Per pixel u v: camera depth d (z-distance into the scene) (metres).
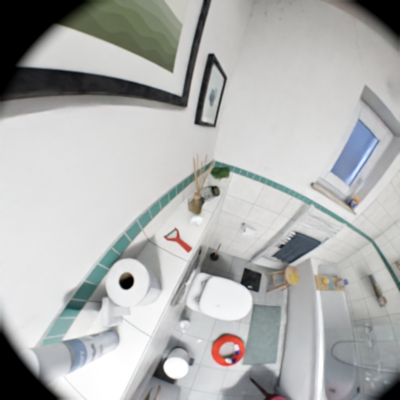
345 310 0.471
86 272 0.100
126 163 0.159
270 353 0.498
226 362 0.420
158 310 0.176
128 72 0.052
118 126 0.105
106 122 0.082
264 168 0.654
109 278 0.130
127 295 0.124
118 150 0.129
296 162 0.553
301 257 0.985
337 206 0.592
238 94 0.401
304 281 0.949
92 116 0.058
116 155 0.129
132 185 0.197
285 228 0.904
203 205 0.445
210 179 0.600
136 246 0.255
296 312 0.763
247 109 0.450
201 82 0.208
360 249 0.693
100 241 0.138
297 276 0.967
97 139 0.083
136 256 0.261
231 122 0.526
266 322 0.810
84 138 0.063
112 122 0.091
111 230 0.166
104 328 0.083
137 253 0.264
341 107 0.227
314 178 0.562
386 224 0.382
